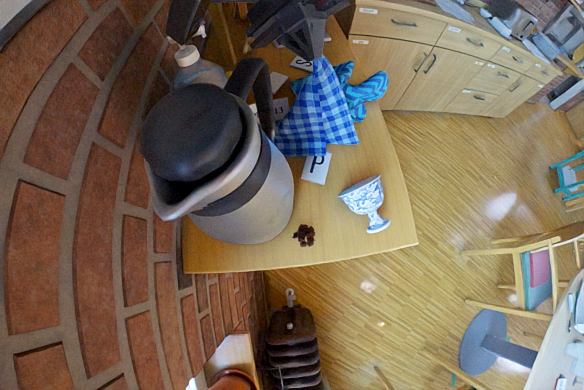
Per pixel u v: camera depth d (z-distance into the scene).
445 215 1.176
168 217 0.100
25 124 0.069
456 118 1.445
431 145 1.344
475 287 1.010
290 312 0.870
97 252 0.135
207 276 0.393
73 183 0.119
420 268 1.074
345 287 1.053
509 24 0.568
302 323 0.735
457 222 1.159
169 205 0.102
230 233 0.172
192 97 0.097
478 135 1.399
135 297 0.173
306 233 0.283
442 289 1.024
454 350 0.878
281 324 0.746
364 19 0.658
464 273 1.047
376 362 0.899
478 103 1.204
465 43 0.699
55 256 0.089
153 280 0.217
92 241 0.132
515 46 0.597
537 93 1.453
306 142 0.343
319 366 0.573
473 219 1.163
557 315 0.318
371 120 0.377
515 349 0.590
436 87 1.073
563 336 0.276
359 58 0.879
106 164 0.160
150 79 0.240
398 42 0.766
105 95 0.155
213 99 0.097
